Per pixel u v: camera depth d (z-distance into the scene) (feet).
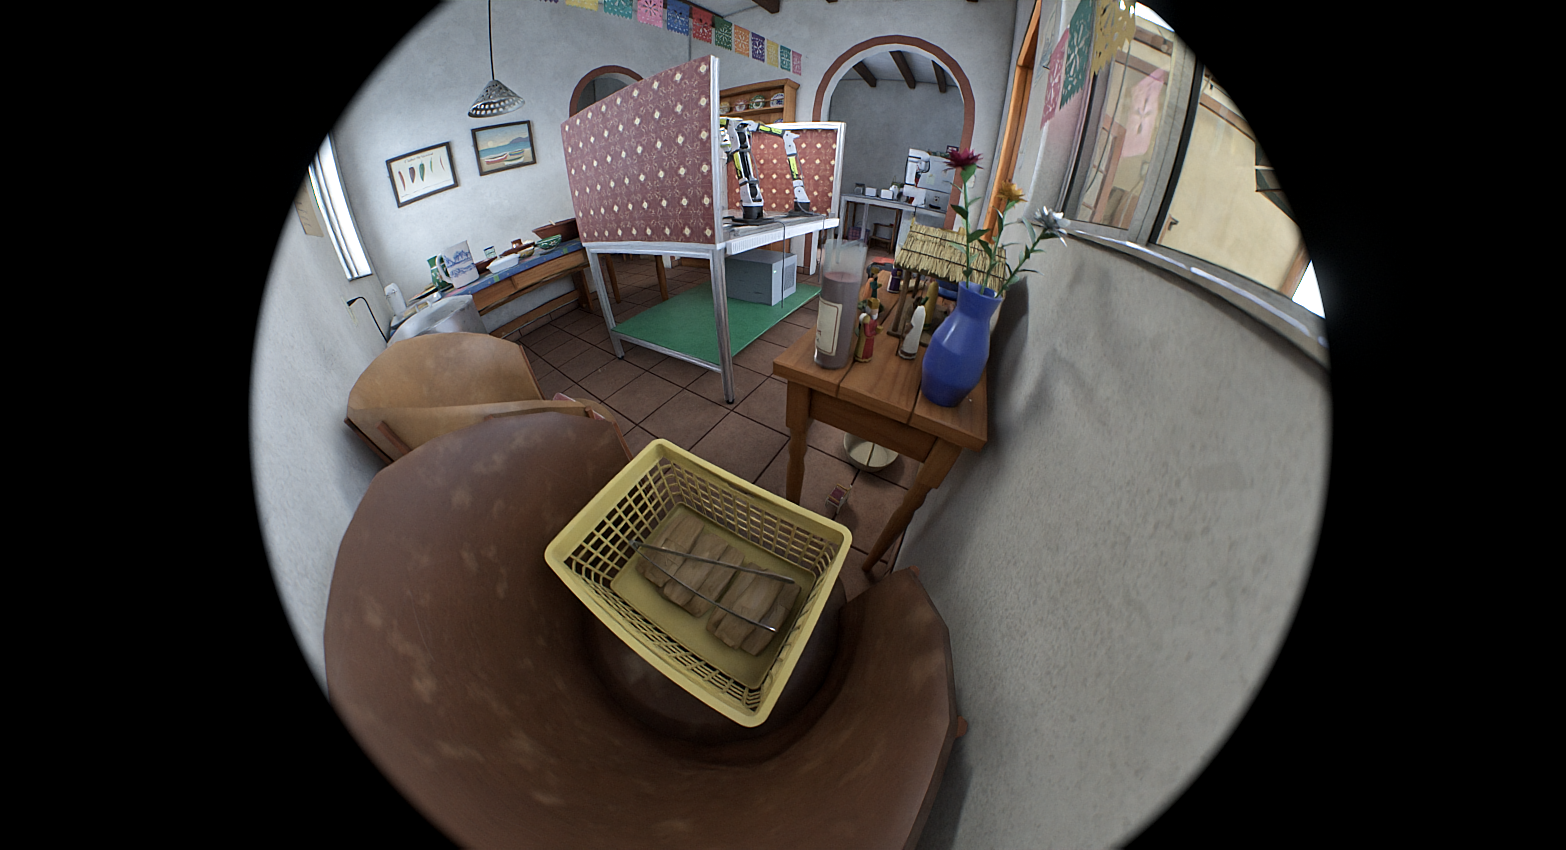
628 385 5.178
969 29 3.254
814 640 1.322
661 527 1.725
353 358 1.021
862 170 13.723
